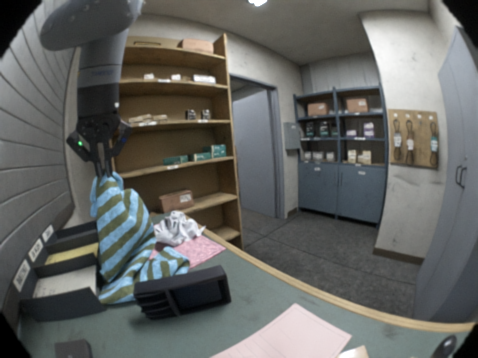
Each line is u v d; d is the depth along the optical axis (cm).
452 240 37.3
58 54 26.3
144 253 28.3
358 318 14.7
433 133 73.4
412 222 103.6
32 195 24.4
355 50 161.4
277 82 217.3
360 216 200.9
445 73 28.6
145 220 30.2
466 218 26.1
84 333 10.1
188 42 103.1
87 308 14.3
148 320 17.5
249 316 19.6
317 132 270.5
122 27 8.4
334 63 206.0
